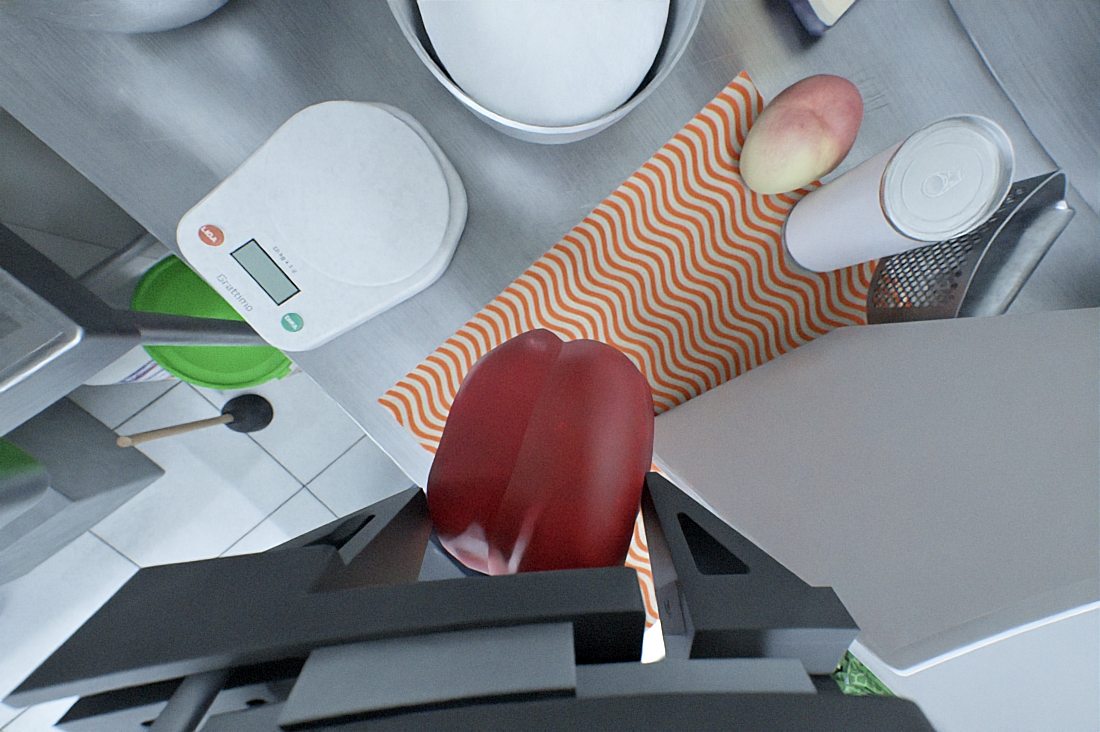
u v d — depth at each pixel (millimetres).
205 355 924
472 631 63
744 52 390
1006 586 127
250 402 1187
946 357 264
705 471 257
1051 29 371
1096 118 385
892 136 407
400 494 116
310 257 344
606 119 304
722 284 406
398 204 346
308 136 337
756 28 389
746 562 94
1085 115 388
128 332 406
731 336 411
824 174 360
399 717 53
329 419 1249
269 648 62
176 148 364
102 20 301
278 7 361
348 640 63
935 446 191
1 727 1264
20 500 666
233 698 69
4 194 870
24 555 1108
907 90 404
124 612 69
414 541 113
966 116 295
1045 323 257
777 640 85
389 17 366
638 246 396
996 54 398
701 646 86
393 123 340
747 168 365
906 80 403
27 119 357
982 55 404
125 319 413
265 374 935
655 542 112
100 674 62
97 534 1234
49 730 1273
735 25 387
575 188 389
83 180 919
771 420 284
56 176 889
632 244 396
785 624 83
